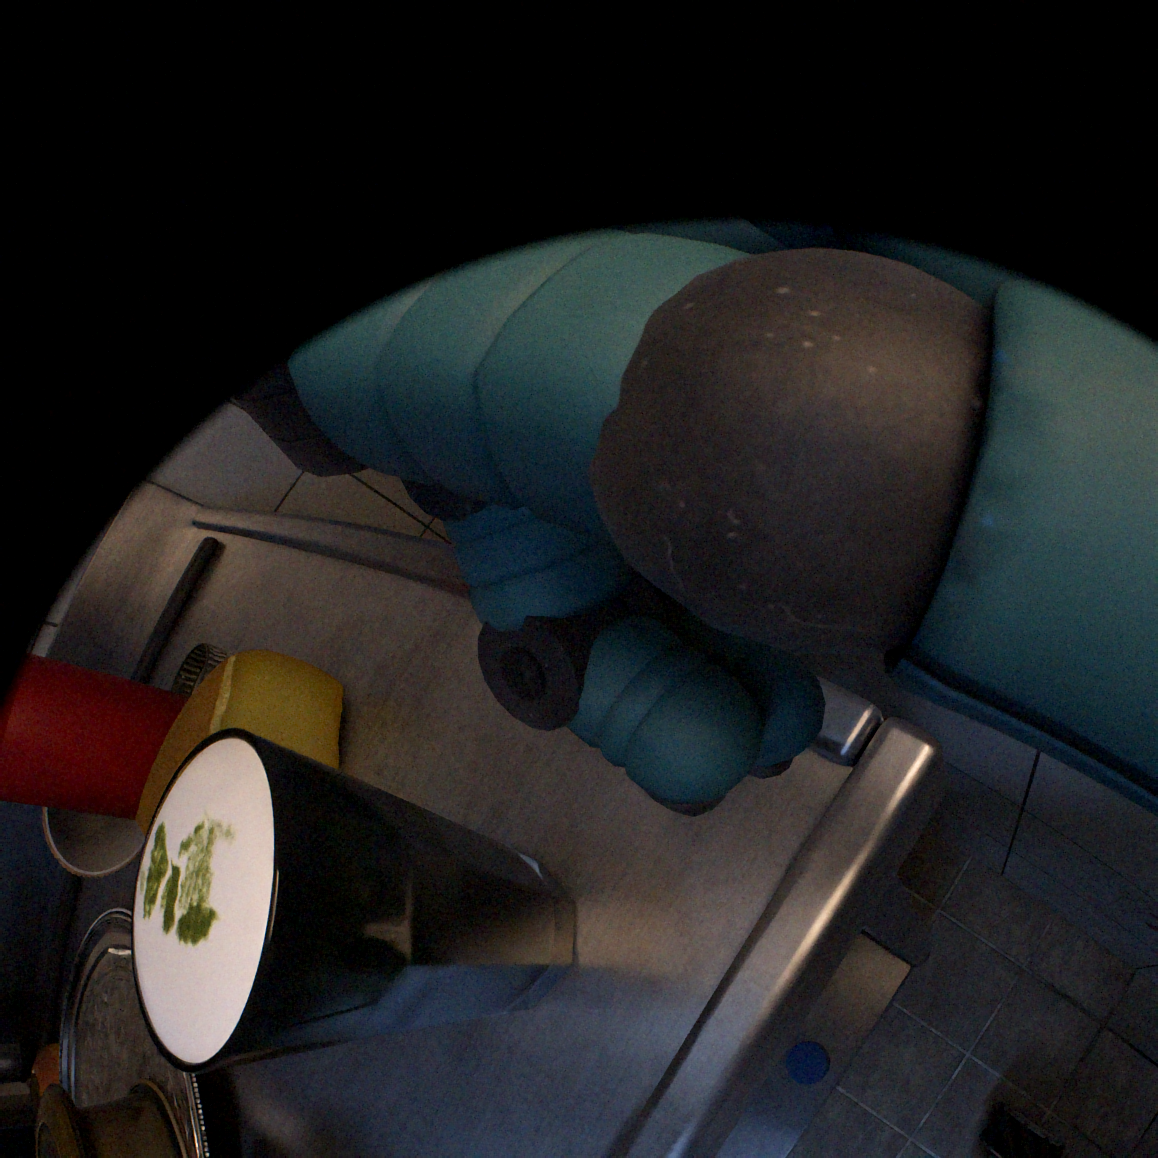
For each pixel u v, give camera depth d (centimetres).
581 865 25.0
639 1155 23.2
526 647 6.0
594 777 24.8
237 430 34.1
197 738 21.5
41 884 43.6
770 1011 21.9
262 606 32.5
